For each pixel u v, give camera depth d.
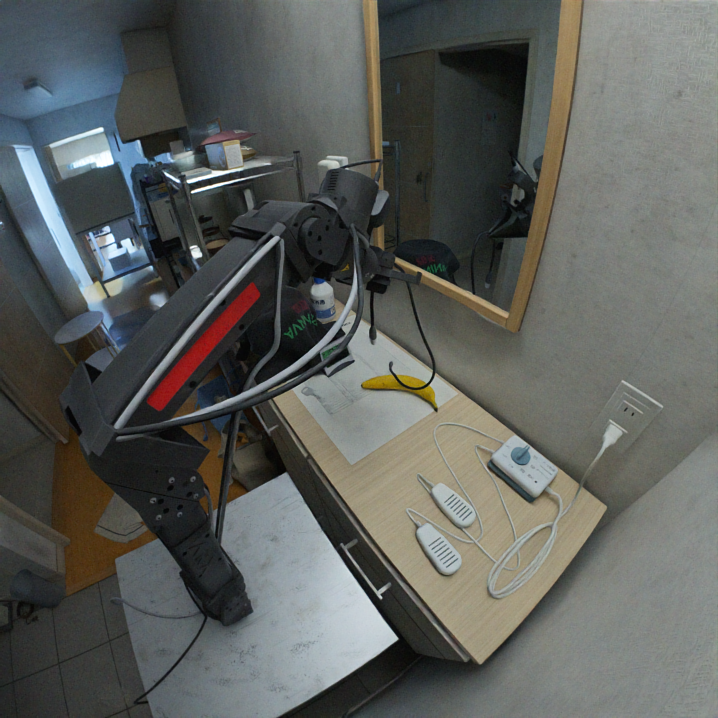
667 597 0.158
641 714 0.088
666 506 0.288
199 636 0.381
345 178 0.306
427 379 0.746
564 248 0.391
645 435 0.379
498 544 0.447
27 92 1.665
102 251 5.020
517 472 0.501
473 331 0.617
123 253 3.398
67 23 0.973
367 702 0.752
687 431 0.320
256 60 0.814
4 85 1.316
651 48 0.189
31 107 2.091
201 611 0.397
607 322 0.379
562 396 0.493
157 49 1.555
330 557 0.489
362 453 0.603
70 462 1.607
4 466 1.539
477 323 0.599
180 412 1.929
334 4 0.475
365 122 0.592
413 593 0.424
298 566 0.478
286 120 0.839
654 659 0.117
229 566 0.347
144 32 1.437
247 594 0.440
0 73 1.122
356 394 0.723
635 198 0.285
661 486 0.352
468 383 0.695
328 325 0.933
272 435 1.144
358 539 0.553
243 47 0.839
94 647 0.868
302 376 0.192
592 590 0.302
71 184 2.516
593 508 0.466
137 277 3.759
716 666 0.074
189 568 0.280
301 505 0.566
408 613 0.514
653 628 0.144
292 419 0.676
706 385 0.285
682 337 0.296
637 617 0.173
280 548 0.503
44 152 2.786
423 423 0.649
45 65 1.350
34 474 1.516
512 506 0.494
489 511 0.493
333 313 0.950
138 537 1.287
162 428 0.162
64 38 1.117
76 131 2.902
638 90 0.223
